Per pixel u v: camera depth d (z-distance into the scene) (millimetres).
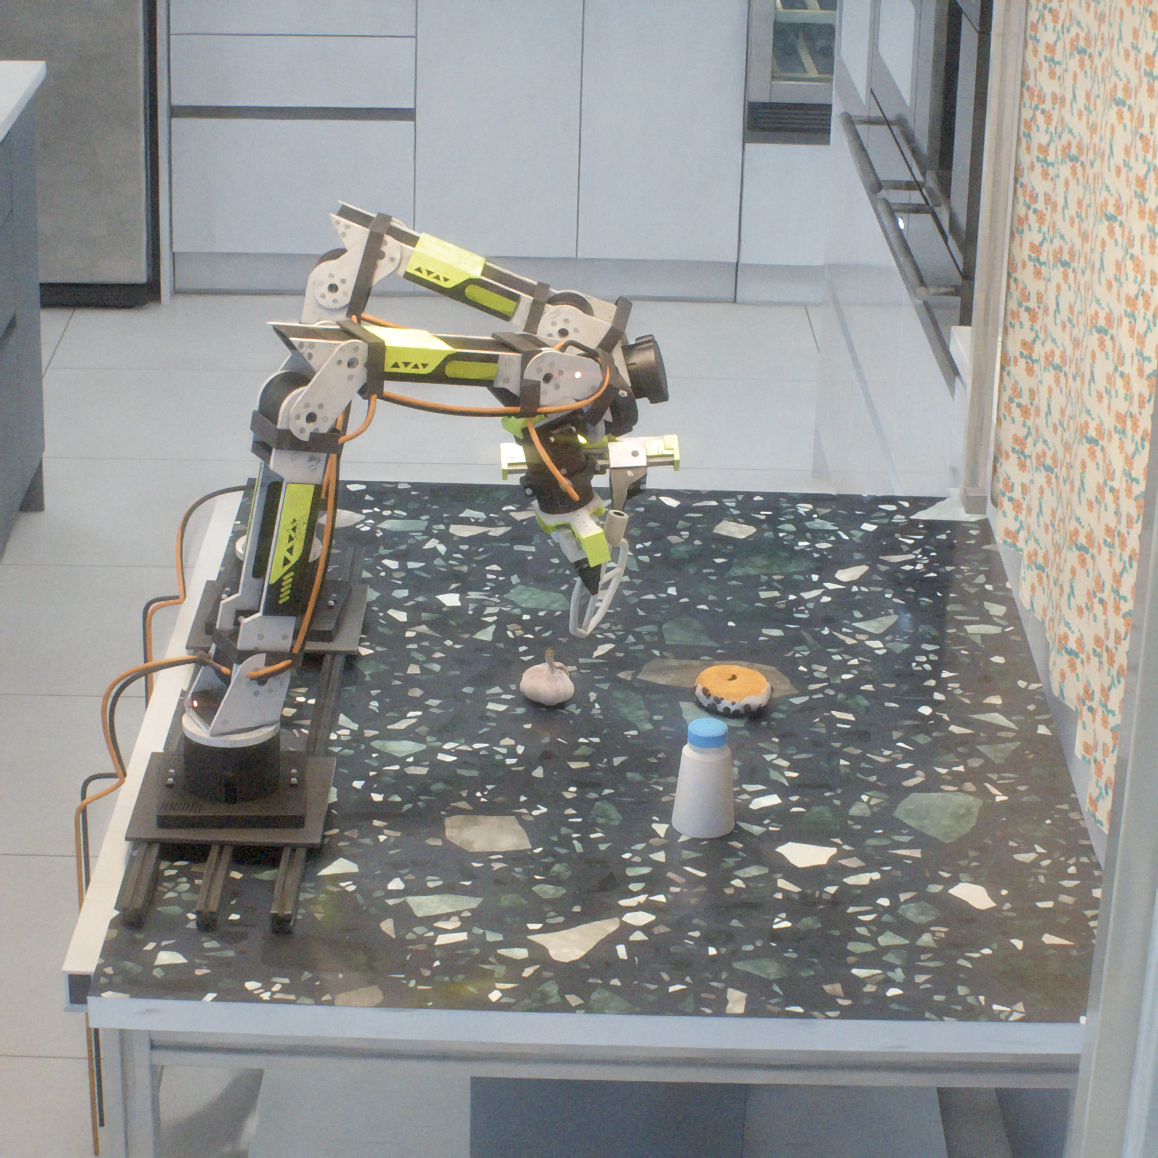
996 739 3132
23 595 5610
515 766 3045
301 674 3241
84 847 2965
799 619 3417
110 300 7272
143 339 7070
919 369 4705
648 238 7337
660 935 2726
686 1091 3358
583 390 2894
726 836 2913
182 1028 2604
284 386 2770
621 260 7415
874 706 3202
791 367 6991
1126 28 2928
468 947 2697
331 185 7271
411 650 3308
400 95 7187
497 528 3655
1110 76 2992
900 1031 2597
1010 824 2949
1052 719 3181
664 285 7442
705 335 7200
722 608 3441
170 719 3132
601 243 7340
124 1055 2638
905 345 4873
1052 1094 3447
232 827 2842
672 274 7431
